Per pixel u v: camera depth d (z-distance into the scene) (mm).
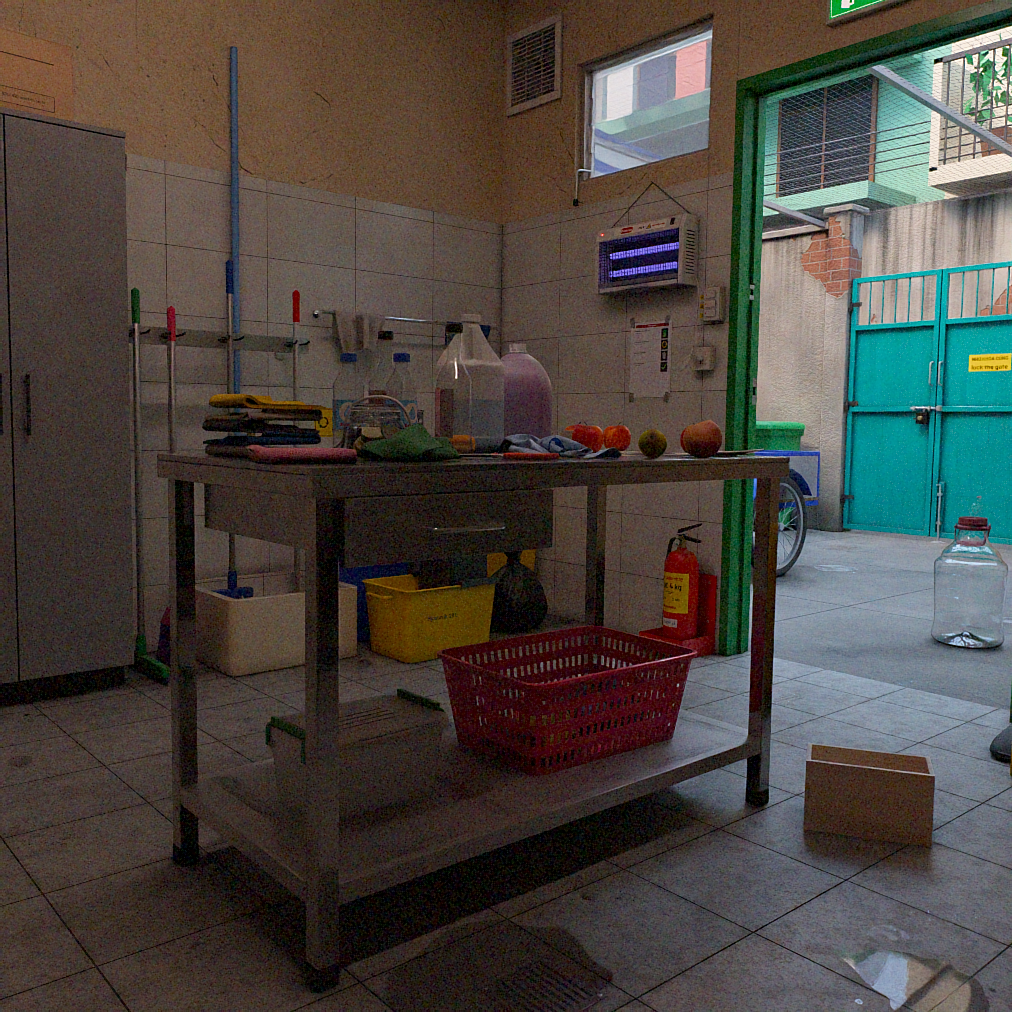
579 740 1971
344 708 1867
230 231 3644
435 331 4296
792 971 1528
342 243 3960
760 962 1553
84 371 2900
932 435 7357
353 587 3502
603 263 3896
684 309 3706
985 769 2449
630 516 3963
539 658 2307
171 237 3500
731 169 3519
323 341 3933
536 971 1515
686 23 3659
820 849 1972
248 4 3632
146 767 2383
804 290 8127
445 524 1524
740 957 1567
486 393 2054
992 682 3294
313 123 3841
